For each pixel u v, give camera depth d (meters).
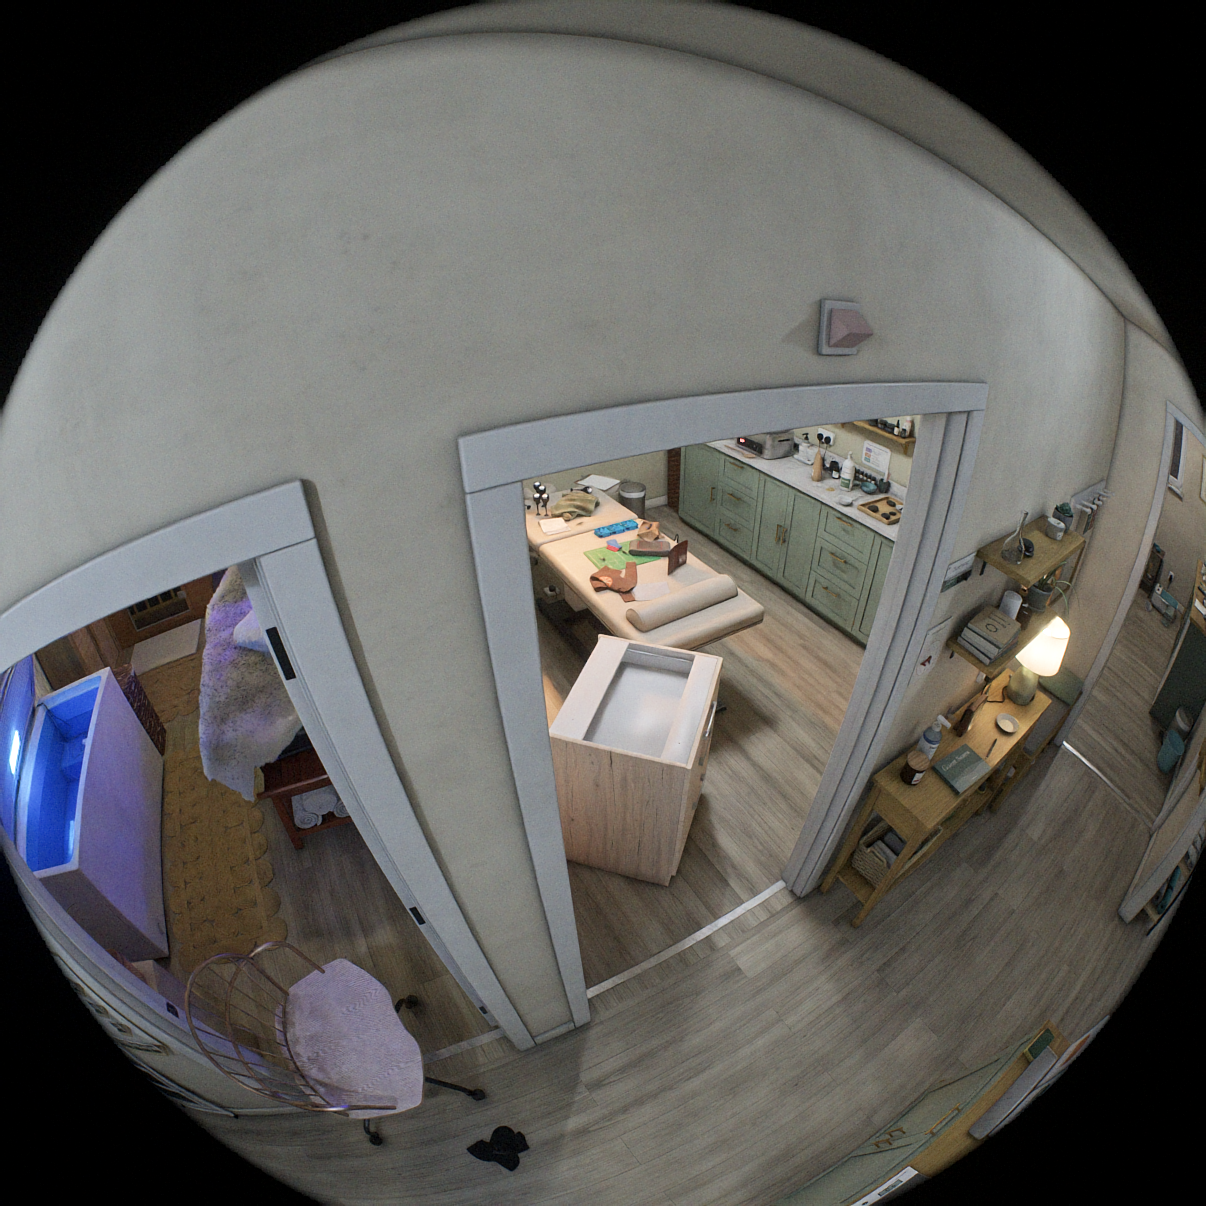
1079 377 1.328
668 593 2.925
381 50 0.270
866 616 3.449
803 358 0.744
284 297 0.410
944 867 2.256
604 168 0.476
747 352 0.695
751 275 0.632
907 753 1.858
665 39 0.354
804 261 0.653
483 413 0.579
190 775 2.753
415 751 0.774
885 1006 1.762
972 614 1.607
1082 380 1.355
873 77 0.331
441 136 0.384
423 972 1.994
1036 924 1.880
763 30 0.271
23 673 1.767
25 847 1.334
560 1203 1.184
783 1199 1.037
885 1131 1.201
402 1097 1.178
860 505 3.293
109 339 0.322
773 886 2.299
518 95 0.384
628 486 4.912
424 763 0.793
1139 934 1.509
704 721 2.019
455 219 0.447
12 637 0.364
